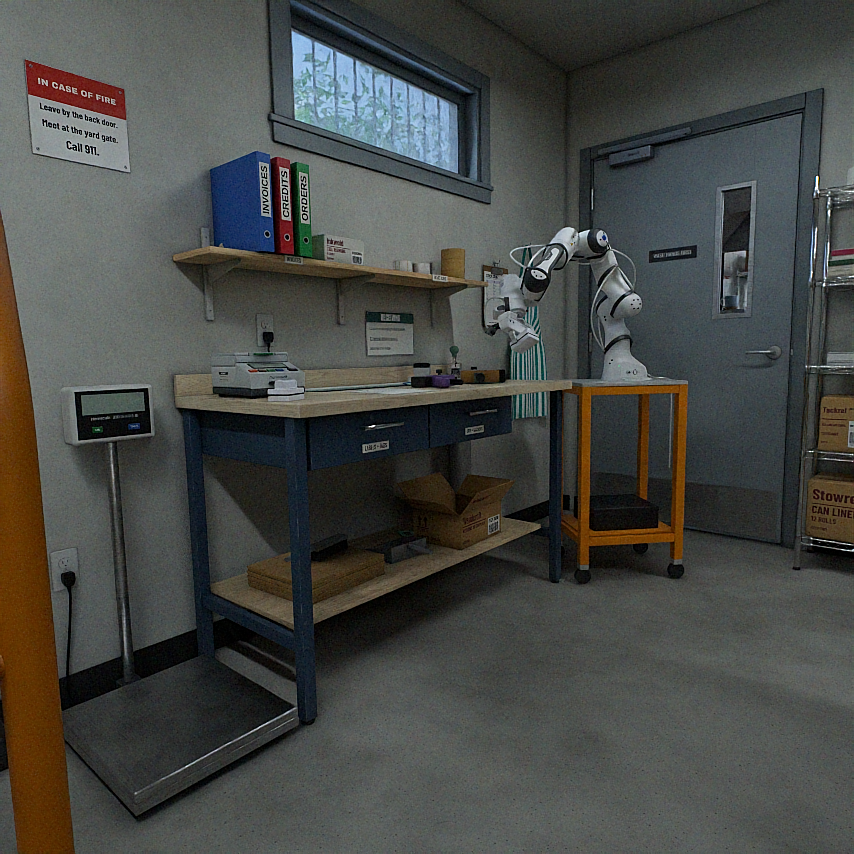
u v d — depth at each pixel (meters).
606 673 1.969
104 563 1.878
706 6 3.040
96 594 1.866
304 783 1.486
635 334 3.605
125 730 1.581
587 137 3.676
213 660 1.940
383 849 1.283
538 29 3.228
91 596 1.856
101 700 1.723
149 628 1.996
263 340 2.243
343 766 1.545
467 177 3.169
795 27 2.943
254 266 2.104
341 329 2.523
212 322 2.094
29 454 0.323
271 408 1.654
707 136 3.245
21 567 0.322
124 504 1.912
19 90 1.637
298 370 1.938
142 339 1.921
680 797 1.417
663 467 3.574
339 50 2.533
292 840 1.311
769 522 3.232
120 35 1.817
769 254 3.111
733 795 1.420
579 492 2.689
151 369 1.948
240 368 1.842
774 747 1.588
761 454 3.226
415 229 2.815
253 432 1.815
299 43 2.386
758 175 3.108
